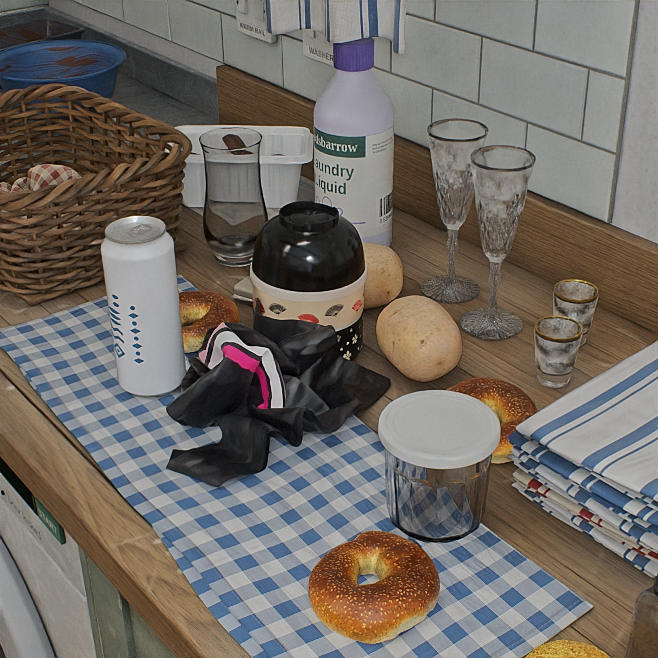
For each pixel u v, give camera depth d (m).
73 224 1.209
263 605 0.824
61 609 1.175
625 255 1.160
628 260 1.159
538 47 1.179
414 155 1.381
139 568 0.865
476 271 1.290
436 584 0.815
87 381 1.091
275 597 0.831
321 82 1.506
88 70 1.796
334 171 1.266
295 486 0.946
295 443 0.973
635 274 1.158
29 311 1.221
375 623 0.778
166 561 0.871
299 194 1.489
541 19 1.164
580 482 0.864
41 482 0.971
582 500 0.869
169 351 1.044
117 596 1.003
